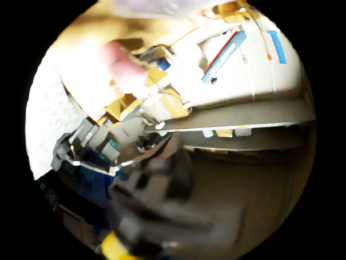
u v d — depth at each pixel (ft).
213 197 3.743
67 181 2.290
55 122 0.339
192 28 0.540
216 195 3.733
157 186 0.164
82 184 4.092
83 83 0.352
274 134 1.301
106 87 0.814
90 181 5.840
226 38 0.842
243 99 1.753
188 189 0.212
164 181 0.168
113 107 1.688
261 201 1.489
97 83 0.553
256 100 1.488
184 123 2.992
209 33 0.543
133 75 0.370
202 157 5.769
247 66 1.057
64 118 0.536
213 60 0.917
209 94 2.289
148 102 0.514
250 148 1.776
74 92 0.311
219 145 2.637
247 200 2.216
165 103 3.053
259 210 1.164
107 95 1.074
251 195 2.256
